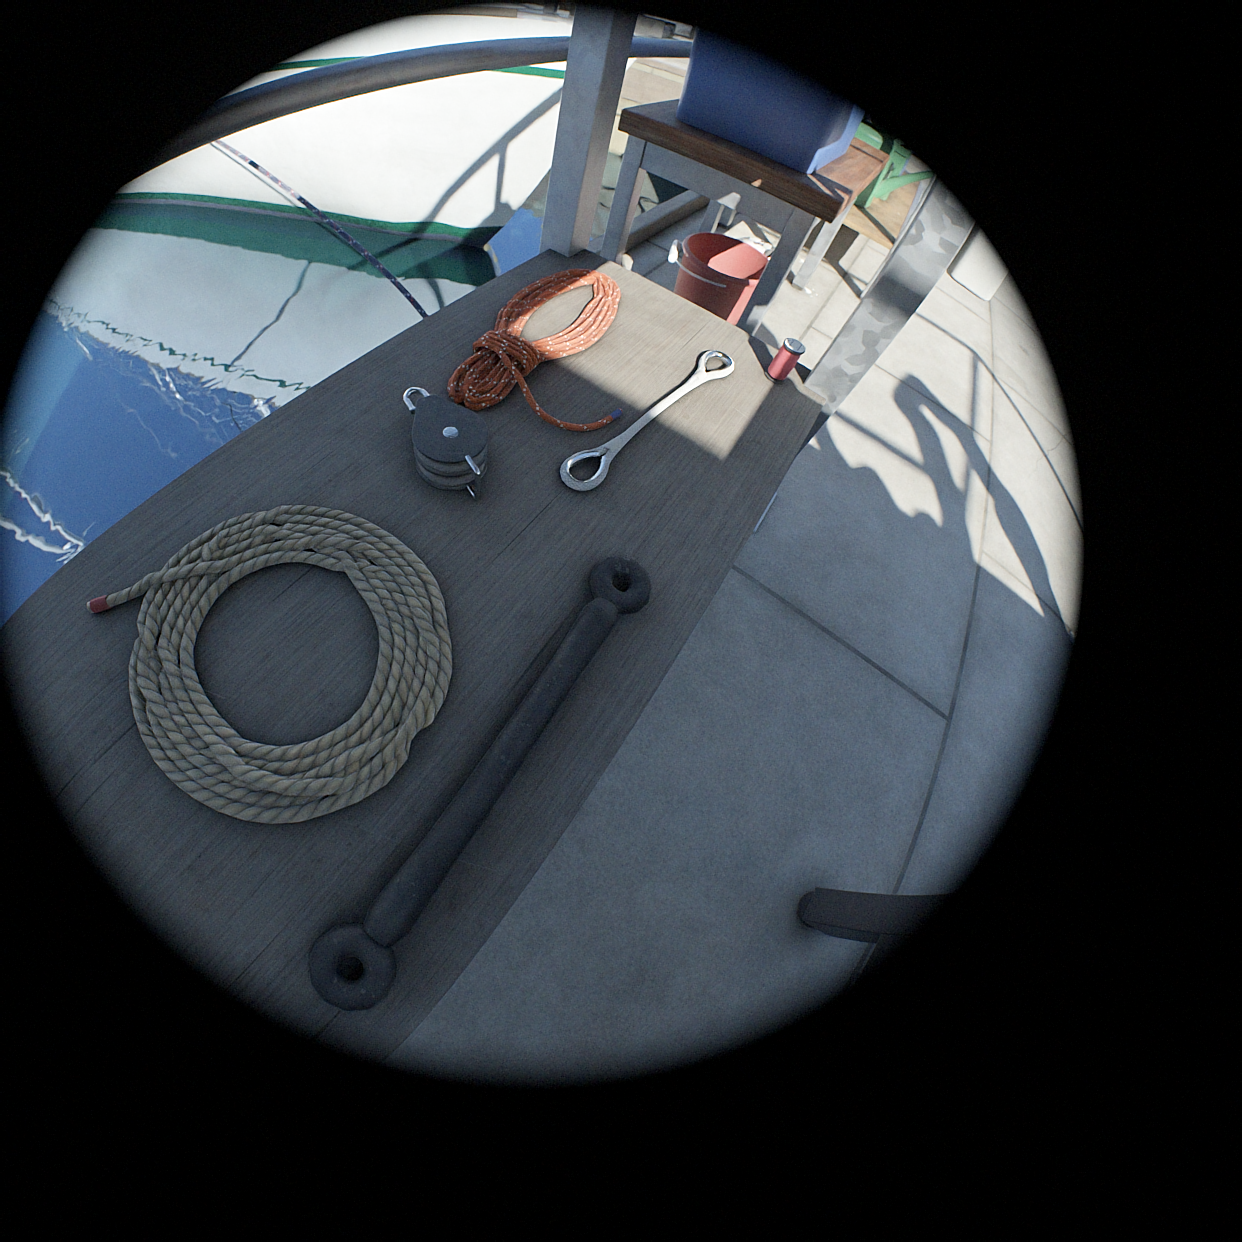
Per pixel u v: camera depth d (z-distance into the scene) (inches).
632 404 23.05
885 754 26.76
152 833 11.92
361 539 17.19
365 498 18.52
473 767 14.18
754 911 21.90
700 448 22.10
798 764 26.01
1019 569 36.01
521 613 16.88
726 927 21.44
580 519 19.24
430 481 19.12
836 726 27.38
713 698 27.49
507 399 22.19
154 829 11.99
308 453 19.29
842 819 24.61
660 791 24.57
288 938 11.23
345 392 21.24
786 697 28.00
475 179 81.46
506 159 77.34
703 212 61.61
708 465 21.62
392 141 74.68
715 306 40.62
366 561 16.69
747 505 20.70
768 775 25.54
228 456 18.76
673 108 31.34
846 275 58.43
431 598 16.36
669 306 27.93
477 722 14.86
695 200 58.59
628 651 16.65
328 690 14.77
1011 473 42.58
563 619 16.96
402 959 11.40
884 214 54.47
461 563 17.60
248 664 14.82
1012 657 31.36
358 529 17.29
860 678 29.17
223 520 17.28
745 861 23.14
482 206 88.46
